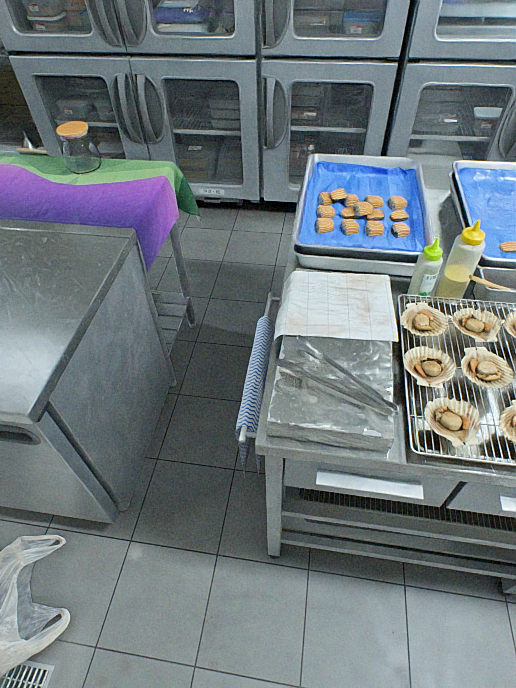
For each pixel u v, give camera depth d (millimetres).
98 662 1254
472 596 1335
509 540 1035
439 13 1785
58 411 982
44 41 2096
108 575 1403
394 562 1404
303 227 1152
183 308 1913
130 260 1277
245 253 2478
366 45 1907
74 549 1458
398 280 1099
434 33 1835
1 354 975
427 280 981
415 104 2052
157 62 2088
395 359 934
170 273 2382
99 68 2149
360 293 987
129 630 1303
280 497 1024
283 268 2382
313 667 1232
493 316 929
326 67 1994
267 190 2505
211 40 1984
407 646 1258
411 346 955
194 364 1961
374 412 785
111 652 1269
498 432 812
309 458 818
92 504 1278
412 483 834
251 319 2135
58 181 1474
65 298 1091
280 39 1930
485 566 1219
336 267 1113
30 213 1349
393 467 793
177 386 1884
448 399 800
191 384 1889
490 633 1272
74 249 1223
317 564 1407
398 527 1062
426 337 918
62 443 1041
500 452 786
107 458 1255
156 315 1565
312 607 1328
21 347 987
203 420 1770
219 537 1470
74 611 1340
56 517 1530
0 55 2408
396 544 1262
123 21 1931
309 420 778
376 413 784
